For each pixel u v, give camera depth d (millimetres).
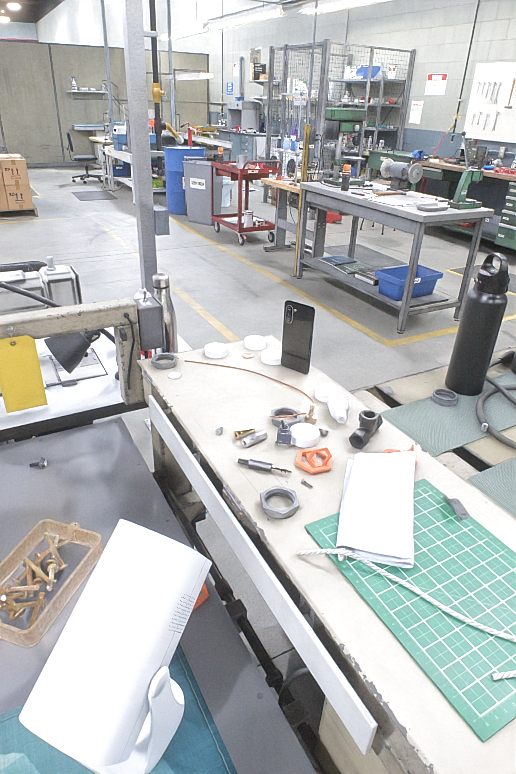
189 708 620
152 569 531
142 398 1146
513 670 505
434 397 1049
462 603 574
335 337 3611
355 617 558
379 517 653
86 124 11435
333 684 523
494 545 652
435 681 493
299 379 1033
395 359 3333
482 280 973
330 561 626
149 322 1071
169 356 1084
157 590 522
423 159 6184
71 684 487
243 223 5929
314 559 628
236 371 1054
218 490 799
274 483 751
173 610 531
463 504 723
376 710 541
